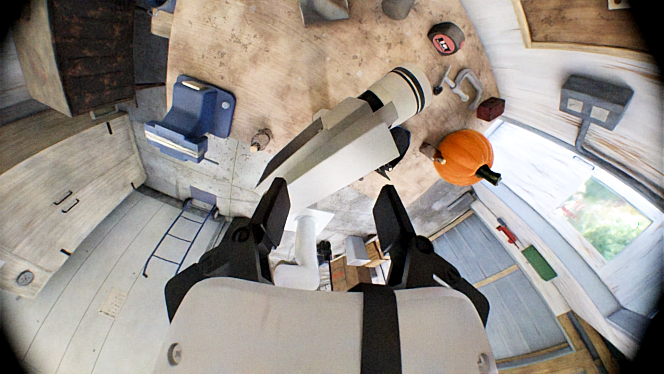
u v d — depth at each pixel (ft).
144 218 3.744
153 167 3.938
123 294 1.933
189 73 0.697
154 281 2.820
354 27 0.654
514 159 3.107
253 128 1.076
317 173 0.416
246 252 0.168
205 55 0.649
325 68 0.831
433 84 0.894
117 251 2.454
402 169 1.498
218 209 5.747
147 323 1.941
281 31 0.645
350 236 8.242
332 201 6.009
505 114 1.029
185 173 4.358
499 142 3.699
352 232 8.027
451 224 8.787
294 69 0.819
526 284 3.466
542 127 0.657
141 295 2.299
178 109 0.668
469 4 0.428
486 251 6.057
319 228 2.309
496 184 0.797
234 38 0.623
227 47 0.651
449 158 1.048
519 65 0.497
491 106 0.853
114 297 1.695
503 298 4.153
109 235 2.481
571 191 1.409
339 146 0.376
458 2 0.452
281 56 0.752
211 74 0.744
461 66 0.767
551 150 2.032
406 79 0.373
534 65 0.392
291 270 1.400
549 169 2.047
